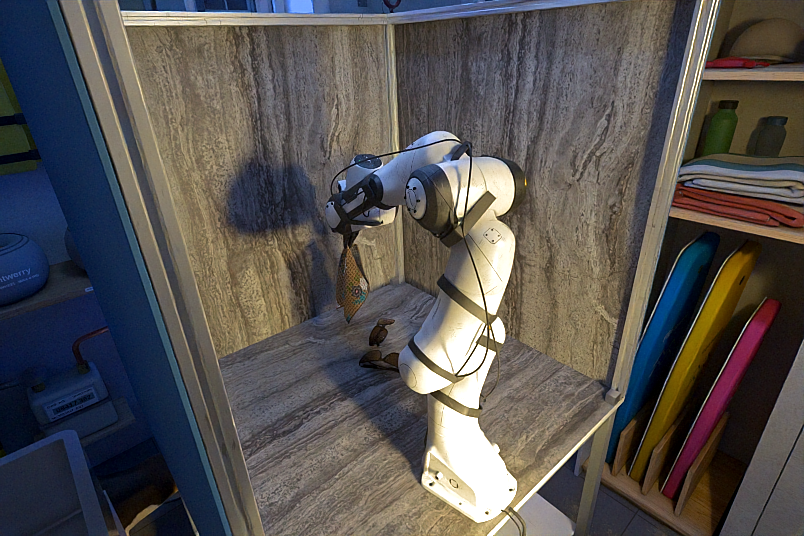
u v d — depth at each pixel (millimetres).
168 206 320
